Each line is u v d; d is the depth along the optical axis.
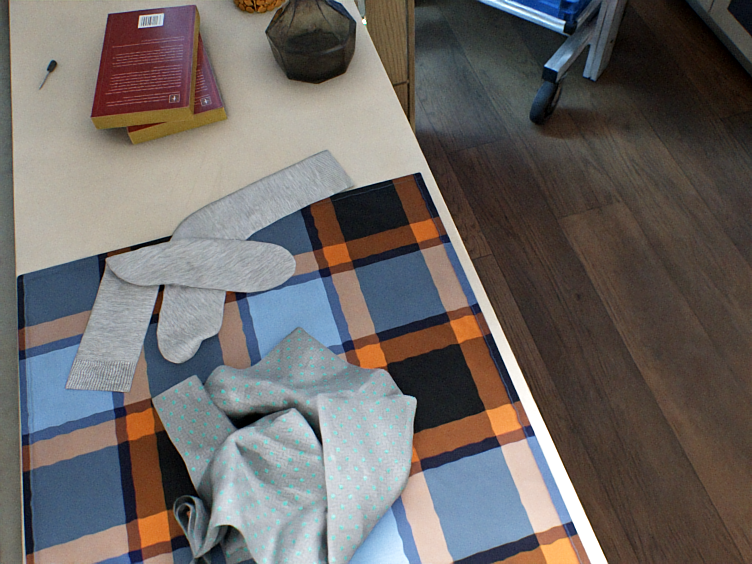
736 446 1.460
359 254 0.697
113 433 0.610
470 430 0.596
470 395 0.613
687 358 1.570
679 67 2.057
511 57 2.115
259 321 0.662
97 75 0.803
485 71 2.088
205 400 0.561
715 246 1.723
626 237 1.750
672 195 1.812
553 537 0.547
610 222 1.776
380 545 0.550
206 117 0.795
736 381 1.535
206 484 0.544
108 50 0.825
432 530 0.554
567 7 1.719
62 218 0.741
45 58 0.879
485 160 1.905
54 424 0.618
